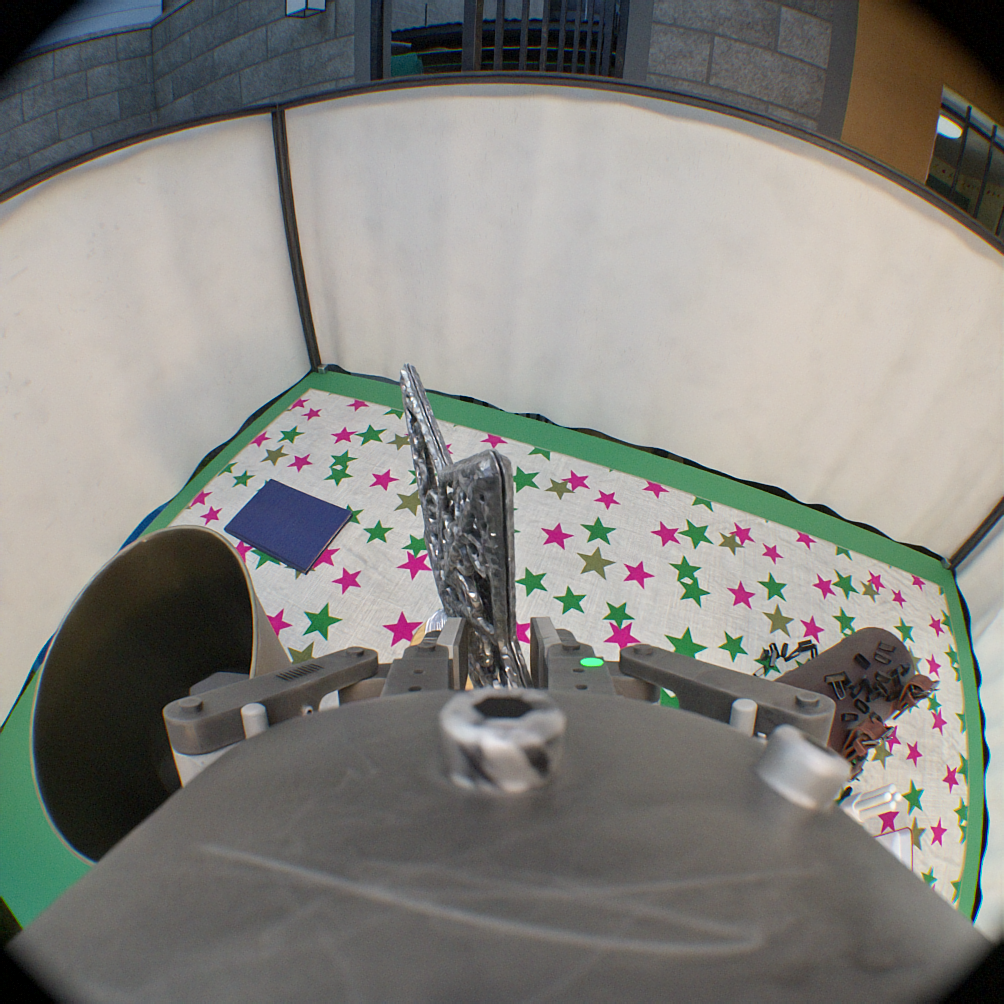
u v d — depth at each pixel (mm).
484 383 906
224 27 941
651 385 762
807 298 537
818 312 541
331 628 577
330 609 597
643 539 704
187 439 738
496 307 771
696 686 87
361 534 688
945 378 482
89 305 433
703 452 818
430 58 3112
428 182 631
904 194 347
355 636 572
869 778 419
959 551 639
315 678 91
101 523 583
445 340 857
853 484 713
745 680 84
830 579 656
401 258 760
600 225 592
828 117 757
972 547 604
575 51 733
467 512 113
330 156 632
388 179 646
